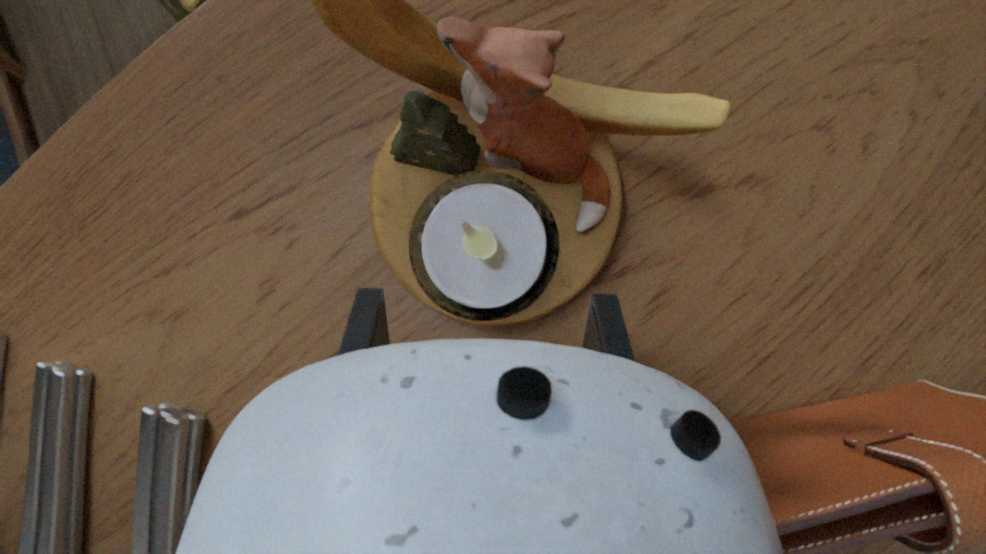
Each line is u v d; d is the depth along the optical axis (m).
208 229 0.210
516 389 0.051
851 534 0.097
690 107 0.140
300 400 0.057
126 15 1.228
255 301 0.206
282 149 0.210
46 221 0.218
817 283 0.191
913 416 0.141
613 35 0.204
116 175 0.216
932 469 0.095
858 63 0.195
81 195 0.217
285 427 0.054
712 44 0.201
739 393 0.191
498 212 0.167
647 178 0.199
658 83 0.201
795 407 0.188
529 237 0.166
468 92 0.130
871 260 0.190
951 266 0.186
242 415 0.062
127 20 1.226
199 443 0.200
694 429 0.051
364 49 0.144
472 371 0.056
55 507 0.187
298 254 0.206
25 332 0.215
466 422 0.050
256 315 0.206
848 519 0.108
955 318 0.185
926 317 0.186
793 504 0.105
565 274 0.179
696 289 0.195
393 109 0.207
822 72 0.196
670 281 0.195
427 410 0.052
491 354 0.059
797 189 0.194
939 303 0.186
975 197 0.187
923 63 0.193
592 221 0.173
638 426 0.053
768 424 0.170
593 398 0.055
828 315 0.190
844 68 0.196
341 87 0.210
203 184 0.211
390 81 0.208
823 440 0.143
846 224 0.192
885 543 0.180
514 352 0.060
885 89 0.194
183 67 0.217
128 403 0.208
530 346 0.062
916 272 0.188
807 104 0.196
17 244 0.218
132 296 0.211
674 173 0.198
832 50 0.197
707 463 0.052
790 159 0.195
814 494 0.107
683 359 0.193
